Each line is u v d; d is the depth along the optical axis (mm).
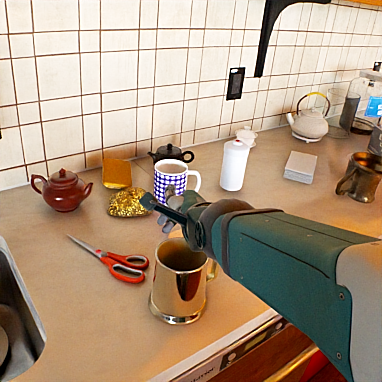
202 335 601
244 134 1245
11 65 801
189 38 1055
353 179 1043
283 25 1253
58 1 793
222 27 1103
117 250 768
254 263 284
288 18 1251
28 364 767
